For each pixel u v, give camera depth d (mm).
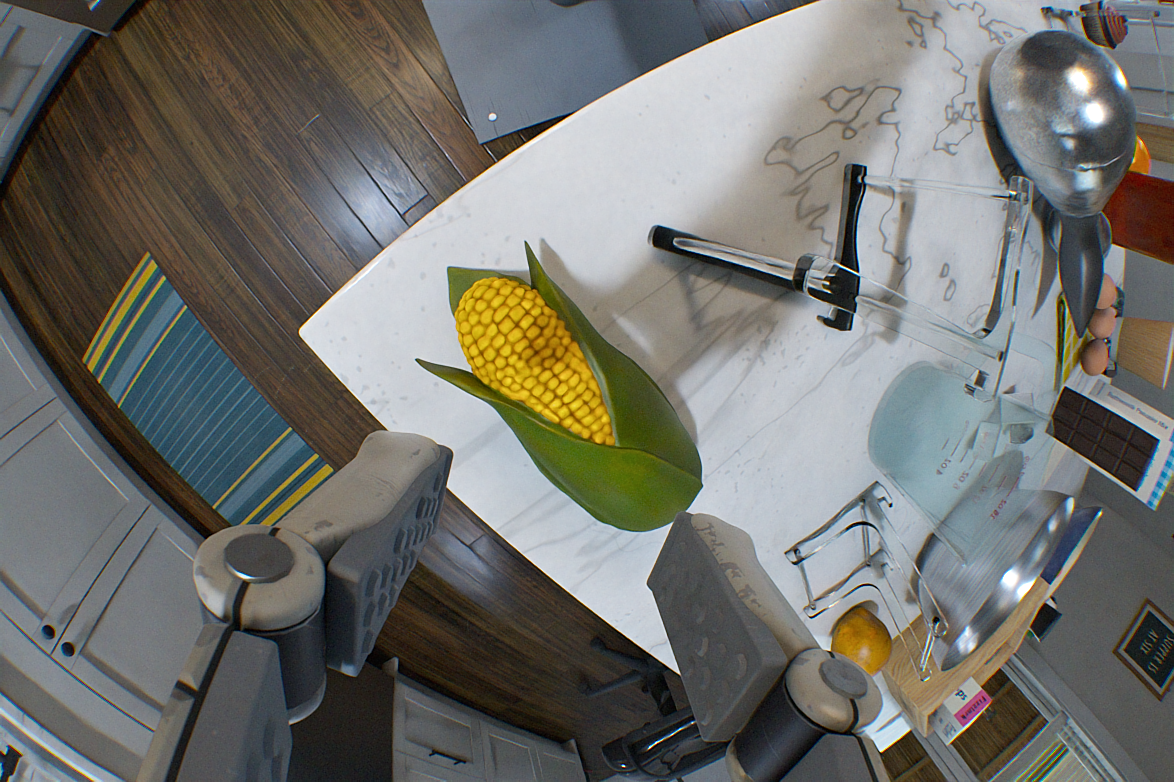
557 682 1809
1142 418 343
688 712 1315
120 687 525
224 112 709
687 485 190
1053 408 401
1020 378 338
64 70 432
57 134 511
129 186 685
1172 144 464
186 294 857
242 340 952
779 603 51
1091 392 443
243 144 762
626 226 194
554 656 1714
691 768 1115
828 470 294
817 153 197
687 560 65
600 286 203
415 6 735
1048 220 262
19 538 451
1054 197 193
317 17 679
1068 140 137
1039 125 150
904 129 200
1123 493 1449
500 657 1645
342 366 188
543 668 1737
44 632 398
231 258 865
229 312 914
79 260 694
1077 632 1358
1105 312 293
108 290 765
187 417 974
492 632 1568
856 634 370
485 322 152
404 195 930
